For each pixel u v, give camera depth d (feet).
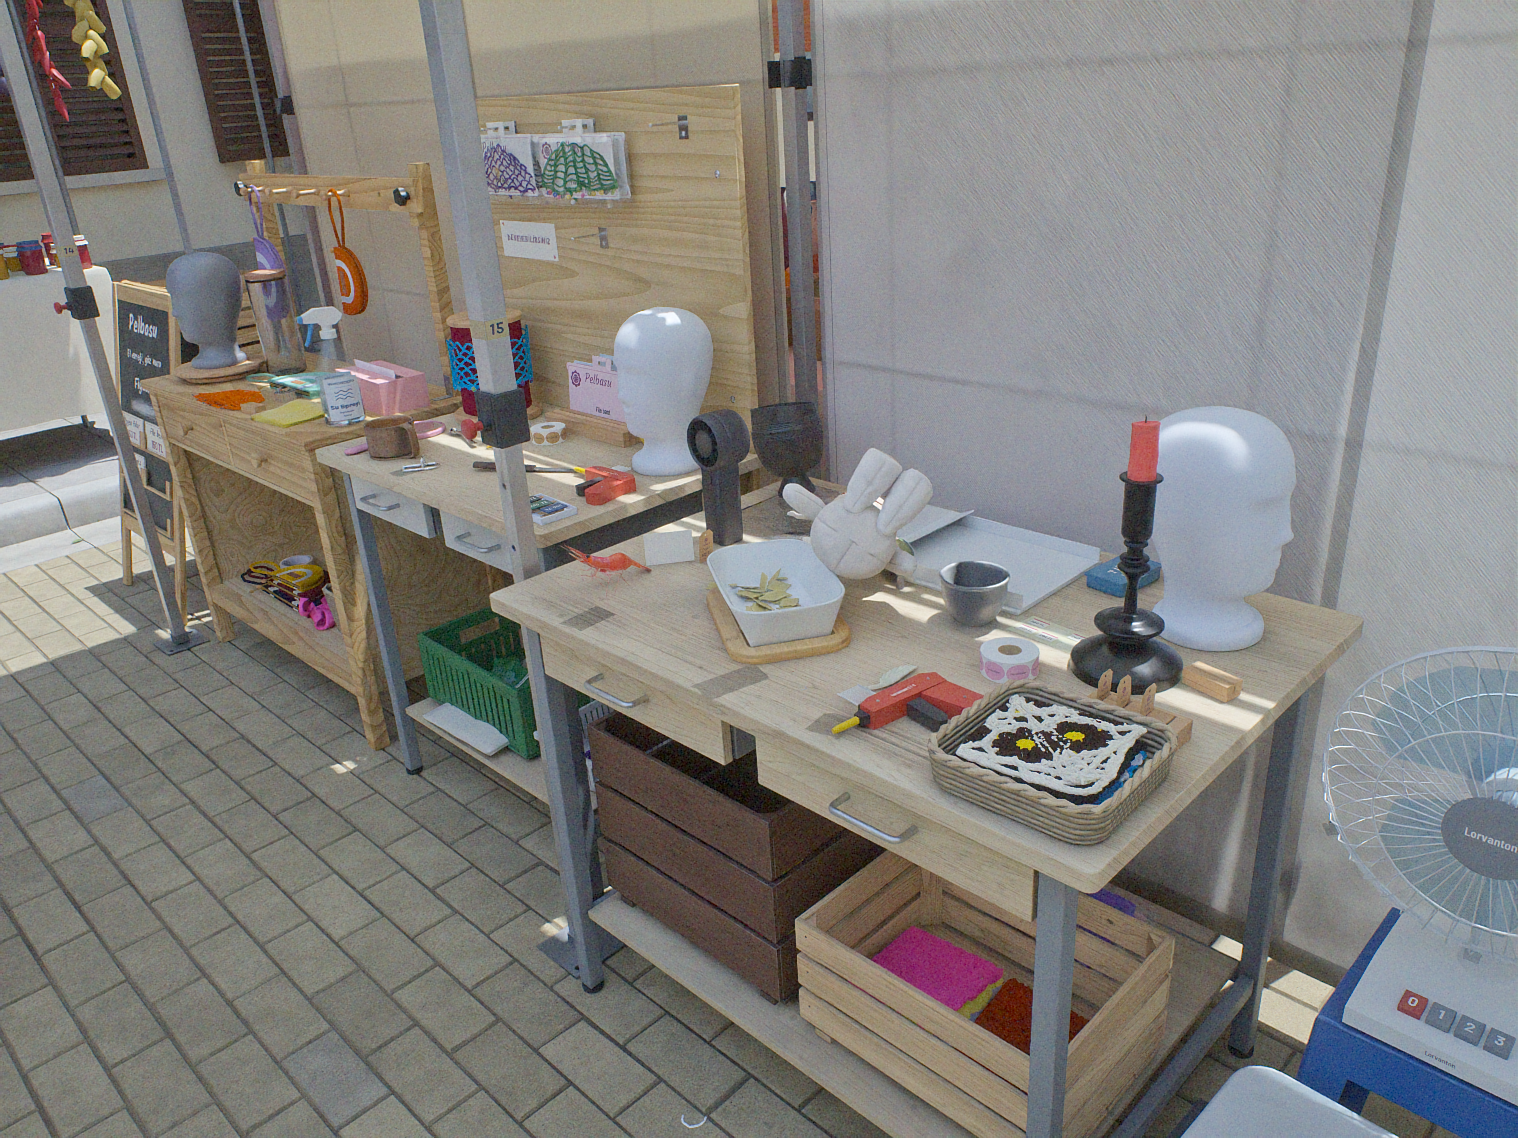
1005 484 6.178
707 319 6.950
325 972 6.745
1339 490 4.947
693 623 5.135
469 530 6.717
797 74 6.238
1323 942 5.715
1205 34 4.729
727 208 6.527
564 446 7.448
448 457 7.370
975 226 5.794
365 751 9.012
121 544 13.689
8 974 6.886
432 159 9.107
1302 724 5.035
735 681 4.619
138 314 11.295
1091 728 3.894
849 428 6.853
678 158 6.676
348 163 10.072
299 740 9.226
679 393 6.595
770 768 4.538
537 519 6.135
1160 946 4.830
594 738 5.870
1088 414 5.682
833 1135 5.529
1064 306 5.583
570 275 7.776
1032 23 5.231
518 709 7.475
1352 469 4.880
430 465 7.233
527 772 7.545
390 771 8.726
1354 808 5.372
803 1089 5.771
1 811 8.527
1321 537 5.069
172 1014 6.501
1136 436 4.117
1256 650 4.607
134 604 11.991
